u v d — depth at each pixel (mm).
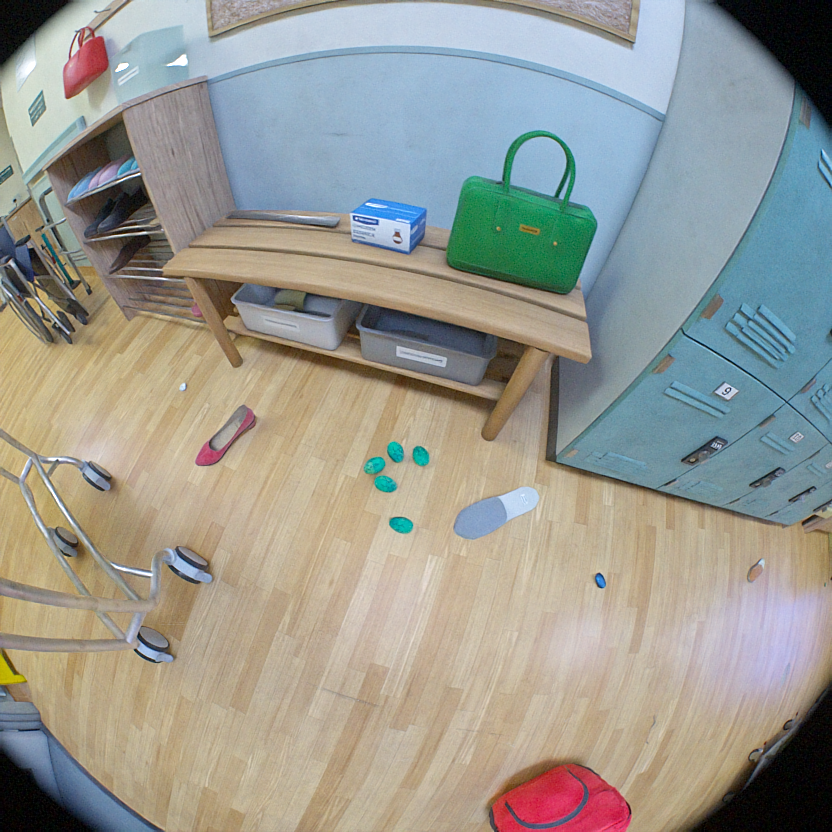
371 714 544
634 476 726
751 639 439
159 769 308
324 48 409
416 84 474
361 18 325
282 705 541
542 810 216
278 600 697
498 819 253
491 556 767
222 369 1070
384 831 293
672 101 249
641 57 205
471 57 379
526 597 704
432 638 658
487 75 410
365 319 828
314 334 867
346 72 469
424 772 438
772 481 470
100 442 897
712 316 299
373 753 476
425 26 329
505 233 531
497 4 233
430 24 322
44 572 594
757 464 461
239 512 813
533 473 888
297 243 715
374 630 669
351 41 388
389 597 714
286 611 683
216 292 994
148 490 823
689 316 340
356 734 508
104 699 410
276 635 647
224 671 573
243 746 448
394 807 360
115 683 463
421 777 428
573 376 824
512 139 532
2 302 1627
